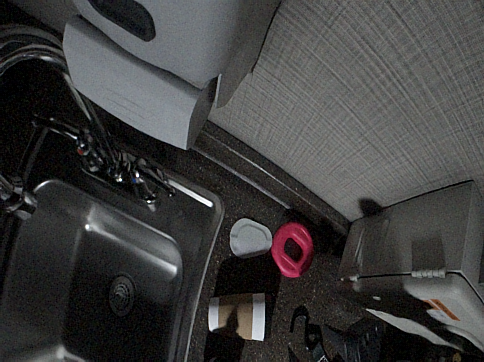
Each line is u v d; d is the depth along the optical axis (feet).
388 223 1.097
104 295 0.674
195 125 0.321
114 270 0.720
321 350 1.505
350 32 0.395
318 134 0.774
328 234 1.469
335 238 1.507
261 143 0.850
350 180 1.013
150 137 0.557
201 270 0.911
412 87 0.522
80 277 0.507
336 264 1.551
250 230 1.089
